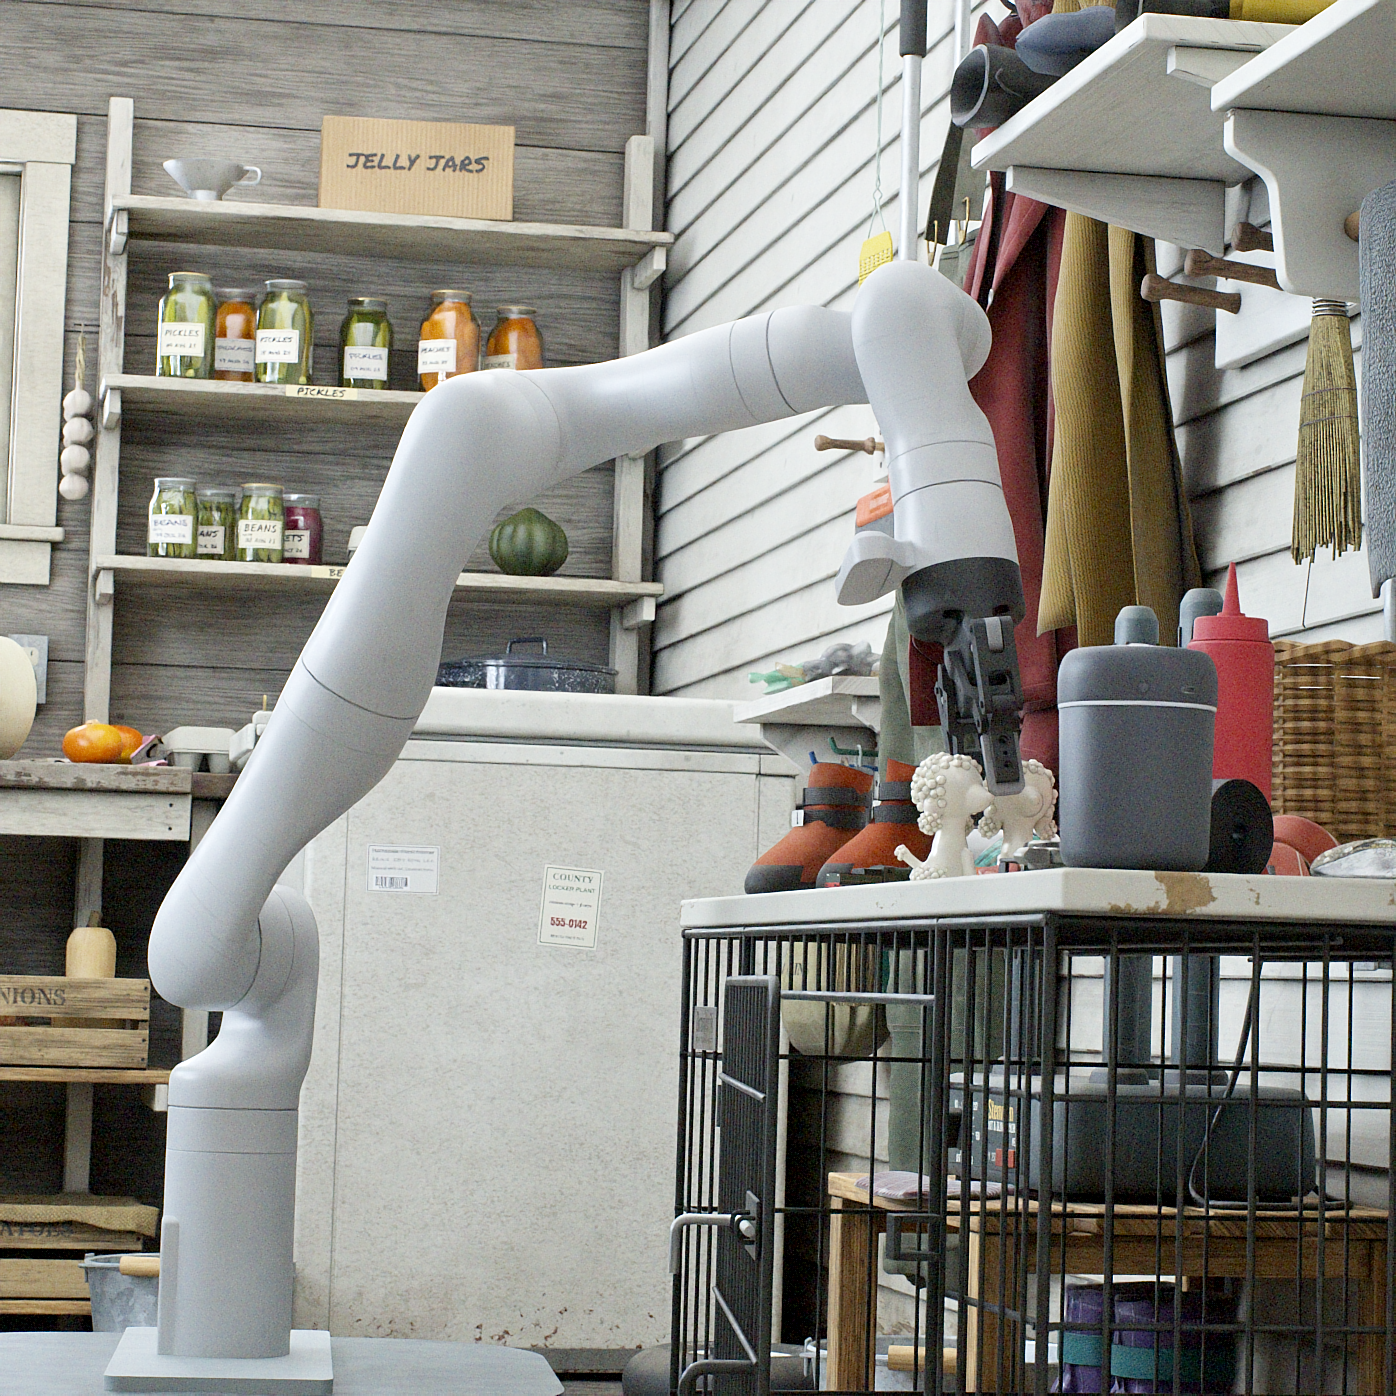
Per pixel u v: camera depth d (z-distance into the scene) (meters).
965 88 3.374
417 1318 4.657
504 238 6.037
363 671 2.574
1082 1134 2.944
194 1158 2.654
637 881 4.750
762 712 4.482
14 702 5.715
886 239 4.637
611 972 4.735
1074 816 1.894
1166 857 1.877
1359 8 2.582
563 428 2.567
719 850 4.773
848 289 5.020
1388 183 2.796
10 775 5.591
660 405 2.506
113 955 5.733
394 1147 4.667
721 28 5.929
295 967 2.686
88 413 6.061
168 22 6.212
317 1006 4.661
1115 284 3.495
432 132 5.982
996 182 3.763
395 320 6.249
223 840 2.641
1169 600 3.511
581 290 6.313
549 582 5.961
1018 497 3.688
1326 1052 1.874
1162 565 3.506
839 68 5.096
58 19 6.177
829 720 4.549
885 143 4.826
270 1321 2.655
